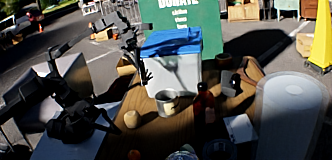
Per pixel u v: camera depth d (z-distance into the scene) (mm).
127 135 847
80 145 964
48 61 848
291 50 3056
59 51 817
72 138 1005
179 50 930
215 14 1875
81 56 2092
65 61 2086
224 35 4150
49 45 6762
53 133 476
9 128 2430
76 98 508
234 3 4746
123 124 916
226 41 3822
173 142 770
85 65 2162
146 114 954
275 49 3181
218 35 1966
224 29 4525
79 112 448
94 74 3507
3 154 1668
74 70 1845
